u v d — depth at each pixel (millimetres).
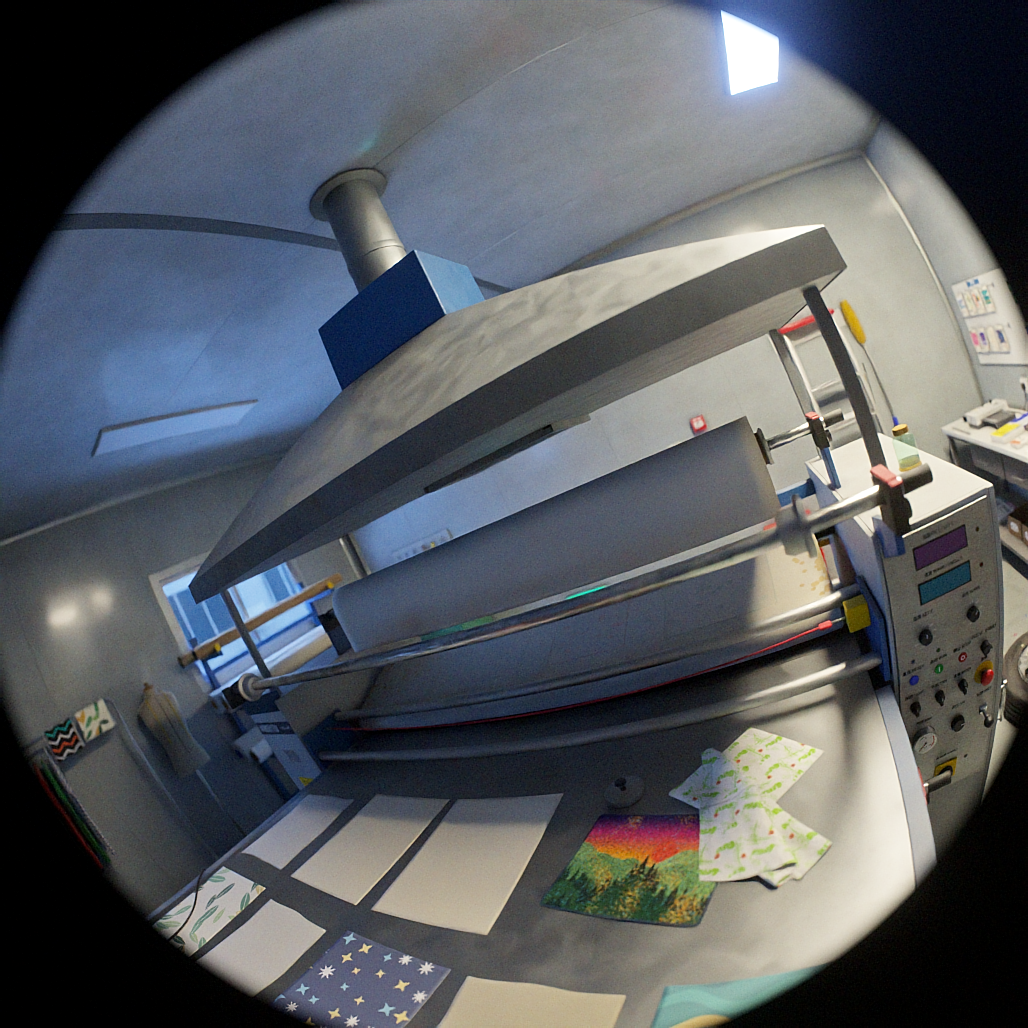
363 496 1077
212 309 1671
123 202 793
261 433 3656
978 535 606
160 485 3234
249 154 967
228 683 3066
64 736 1706
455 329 1148
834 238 2413
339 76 832
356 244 1377
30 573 2020
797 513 634
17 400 1114
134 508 2979
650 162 1995
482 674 1636
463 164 1566
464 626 3954
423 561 1628
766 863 533
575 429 3594
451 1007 461
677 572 752
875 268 2341
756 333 1297
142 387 1845
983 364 1972
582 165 1870
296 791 3244
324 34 641
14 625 1788
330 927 728
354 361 1418
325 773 1613
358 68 831
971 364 2152
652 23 889
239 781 2932
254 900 856
